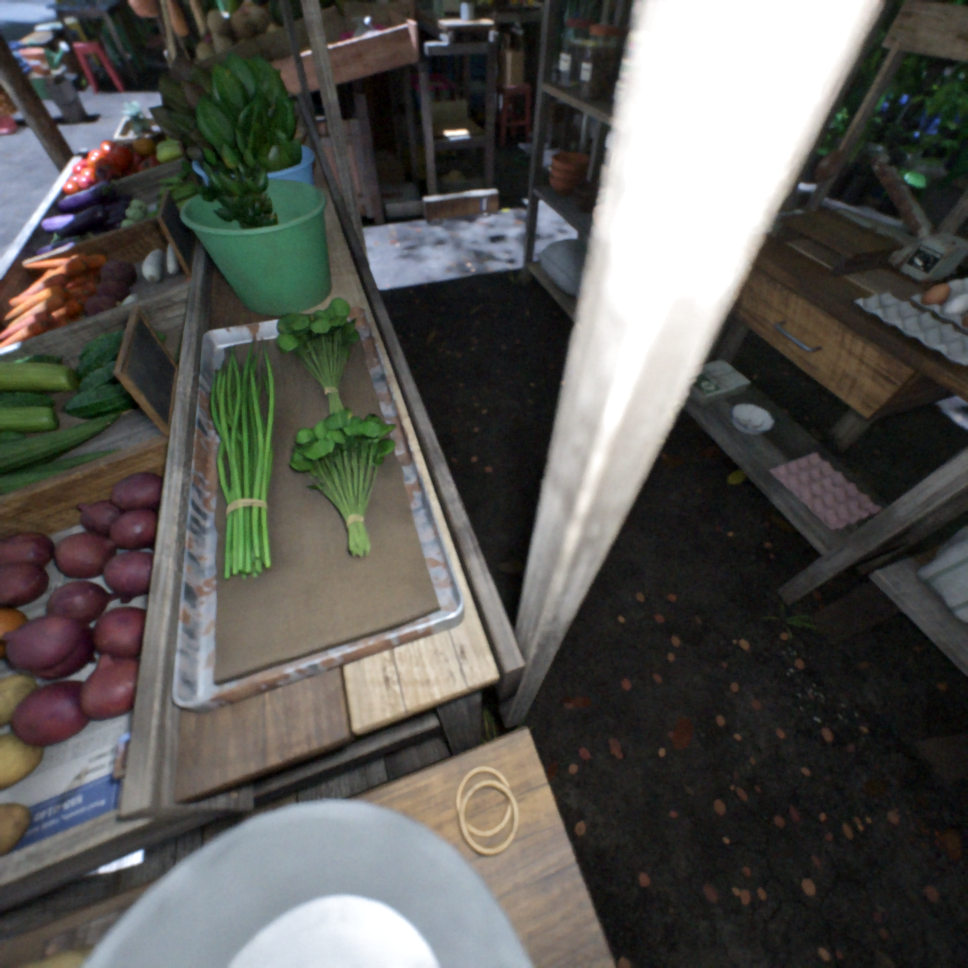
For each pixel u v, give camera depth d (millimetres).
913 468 1751
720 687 1228
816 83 85
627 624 1337
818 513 1284
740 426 1488
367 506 486
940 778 1101
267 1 3162
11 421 743
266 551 427
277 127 753
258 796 532
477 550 447
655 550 1500
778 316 1145
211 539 473
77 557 538
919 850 1013
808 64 82
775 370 2141
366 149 2789
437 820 392
